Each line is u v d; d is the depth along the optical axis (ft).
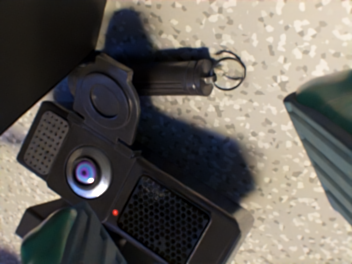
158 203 0.636
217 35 0.603
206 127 0.694
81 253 0.258
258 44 0.587
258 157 0.685
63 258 0.248
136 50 0.668
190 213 0.621
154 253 0.643
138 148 0.644
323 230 0.712
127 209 0.652
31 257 0.266
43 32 0.521
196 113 0.687
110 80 0.578
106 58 0.577
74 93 0.695
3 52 0.466
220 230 0.611
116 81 0.578
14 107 0.549
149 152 0.677
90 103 0.615
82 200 0.673
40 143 0.697
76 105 0.638
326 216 0.695
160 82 0.624
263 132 0.658
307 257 0.757
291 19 0.553
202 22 0.602
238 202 0.752
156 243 0.639
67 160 0.683
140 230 0.646
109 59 0.577
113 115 0.609
